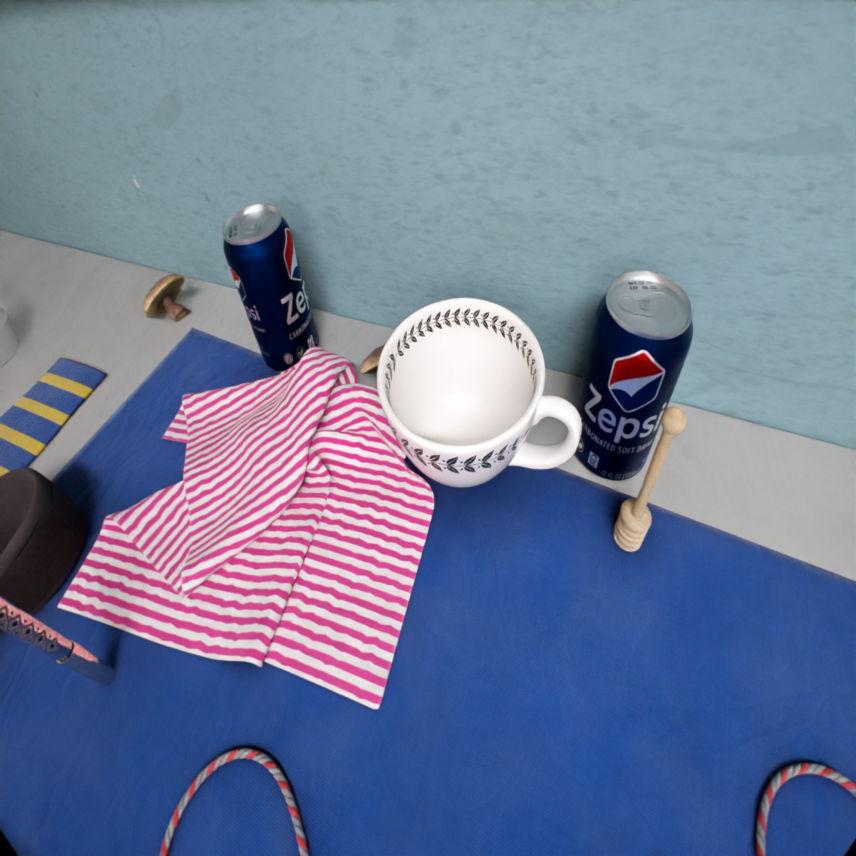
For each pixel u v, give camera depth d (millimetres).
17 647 296
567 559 299
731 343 319
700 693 246
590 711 247
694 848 209
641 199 286
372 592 297
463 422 363
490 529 317
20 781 248
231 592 305
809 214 252
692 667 254
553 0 242
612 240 310
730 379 337
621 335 255
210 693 270
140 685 276
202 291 528
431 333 346
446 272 387
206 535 328
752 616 266
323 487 344
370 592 297
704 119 246
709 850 208
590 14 239
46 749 258
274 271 362
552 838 217
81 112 451
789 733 231
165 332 489
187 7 332
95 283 564
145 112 415
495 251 355
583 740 239
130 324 504
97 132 460
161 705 268
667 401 279
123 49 381
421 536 317
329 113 339
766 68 222
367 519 329
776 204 256
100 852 228
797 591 272
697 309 315
